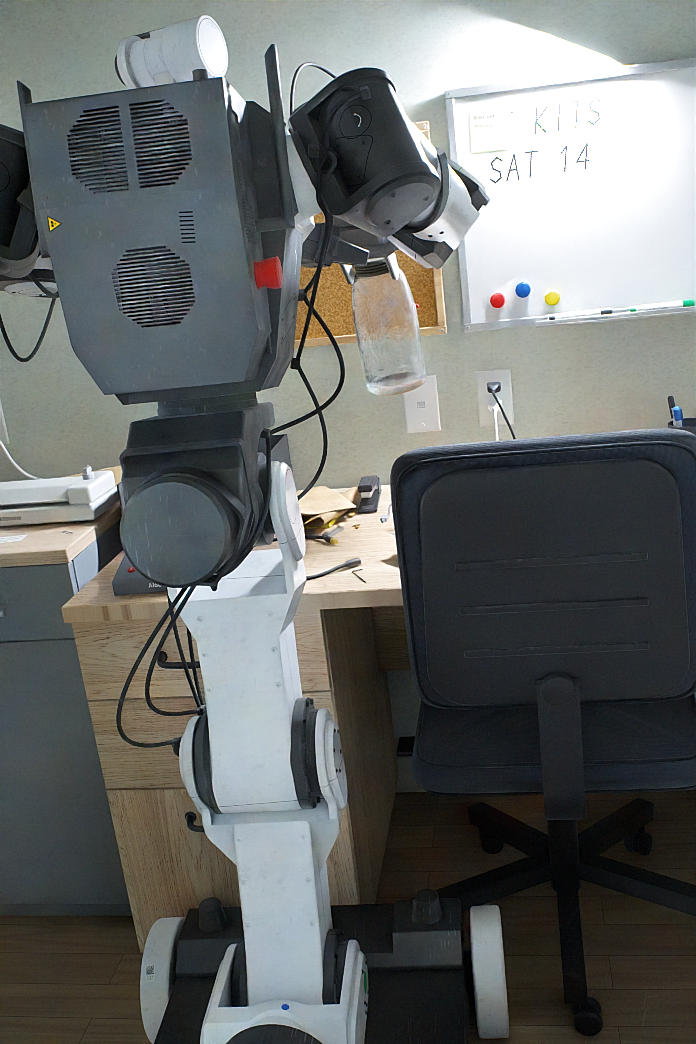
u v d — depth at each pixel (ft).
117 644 5.591
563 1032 5.464
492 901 6.558
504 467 4.563
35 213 3.621
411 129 3.687
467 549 4.720
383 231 3.852
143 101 3.230
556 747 4.963
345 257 4.764
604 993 5.695
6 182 3.819
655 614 4.728
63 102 3.256
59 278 3.413
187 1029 5.033
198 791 4.344
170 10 6.482
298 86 6.511
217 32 3.813
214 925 5.498
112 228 3.331
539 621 4.819
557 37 6.217
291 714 4.285
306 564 5.706
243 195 3.380
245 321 3.429
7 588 5.957
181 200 3.278
